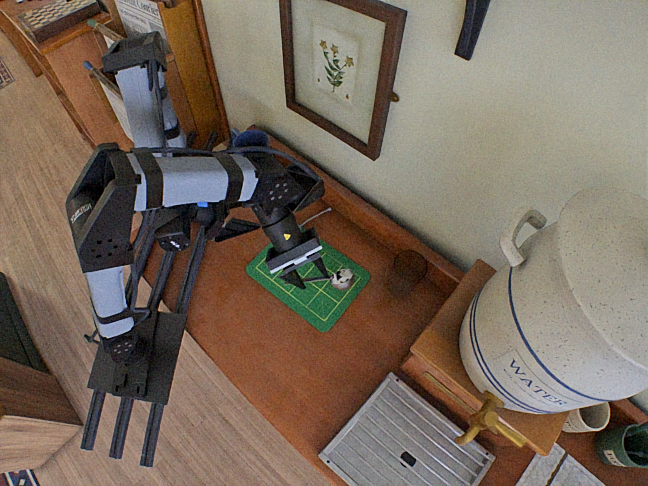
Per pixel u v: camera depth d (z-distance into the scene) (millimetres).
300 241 597
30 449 1064
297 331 704
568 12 303
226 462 1277
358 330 709
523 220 359
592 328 244
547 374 311
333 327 711
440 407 630
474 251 676
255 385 644
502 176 516
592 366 268
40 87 2694
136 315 669
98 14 1174
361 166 760
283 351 681
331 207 873
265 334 698
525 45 363
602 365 261
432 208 685
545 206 491
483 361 411
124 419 573
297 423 610
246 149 491
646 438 516
